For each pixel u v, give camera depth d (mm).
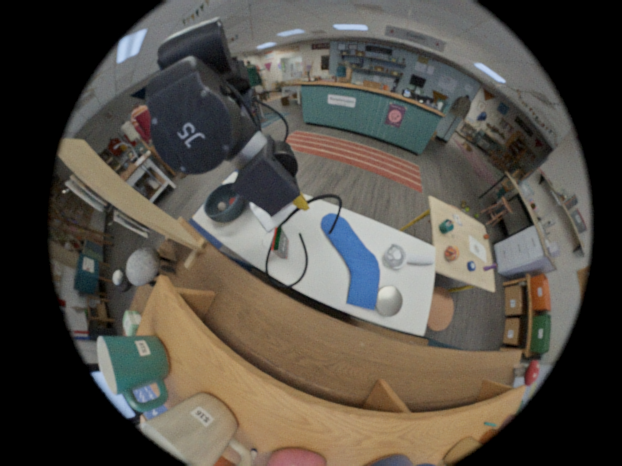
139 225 131
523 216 797
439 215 689
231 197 464
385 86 1365
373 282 315
